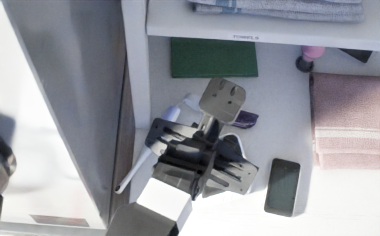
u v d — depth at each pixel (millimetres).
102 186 877
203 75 1114
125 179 1007
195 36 748
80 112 639
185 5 746
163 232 545
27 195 773
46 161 623
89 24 662
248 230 988
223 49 1134
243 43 1142
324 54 1157
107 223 971
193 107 1089
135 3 682
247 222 995
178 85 1109
